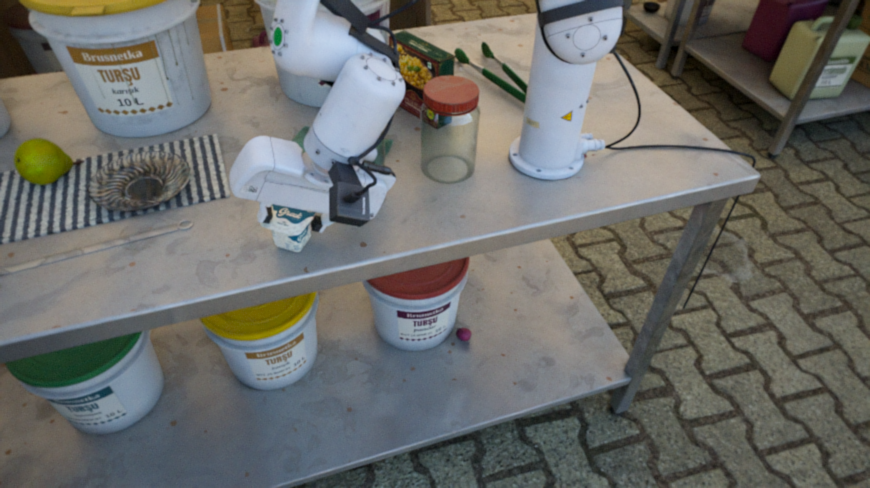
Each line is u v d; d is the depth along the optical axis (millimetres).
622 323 1782
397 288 1301
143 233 849
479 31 1356
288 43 647
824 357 1705
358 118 665
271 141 720
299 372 1383
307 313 1287
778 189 2261
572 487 1416
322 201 778
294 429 1311
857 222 2134
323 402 1361
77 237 845
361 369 1427
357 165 700
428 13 2459
